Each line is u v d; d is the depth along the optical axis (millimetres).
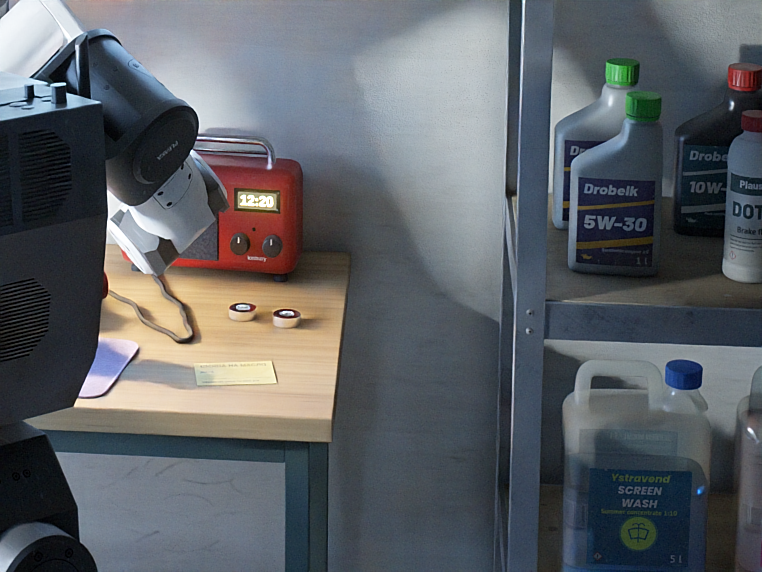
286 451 2472
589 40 2896
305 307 2778
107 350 2628
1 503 1949
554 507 2933
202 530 3126
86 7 2986
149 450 2496
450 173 2962
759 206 2530
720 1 2860
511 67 2895
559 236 2735
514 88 2901
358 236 2999
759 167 2519
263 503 3103
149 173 2089
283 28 2952
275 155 2992
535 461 2537
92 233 1927
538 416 2525
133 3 2975
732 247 2556
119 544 3149
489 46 2917
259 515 3108
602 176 2561
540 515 2910
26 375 1941
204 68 2980
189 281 2881
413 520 3076
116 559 3155
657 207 2561
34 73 2441
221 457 2485
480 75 2927
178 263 2893
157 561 3146
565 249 2685
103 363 2586
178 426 2452
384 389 3041
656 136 2543
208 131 2998
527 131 2455
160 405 2466
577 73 2908
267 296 2820
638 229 2565
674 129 2905
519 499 2550
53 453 2003
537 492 2545
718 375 2968
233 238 2846
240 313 2727
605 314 2492
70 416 2468
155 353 2625
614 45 2893
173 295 2828
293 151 2987
